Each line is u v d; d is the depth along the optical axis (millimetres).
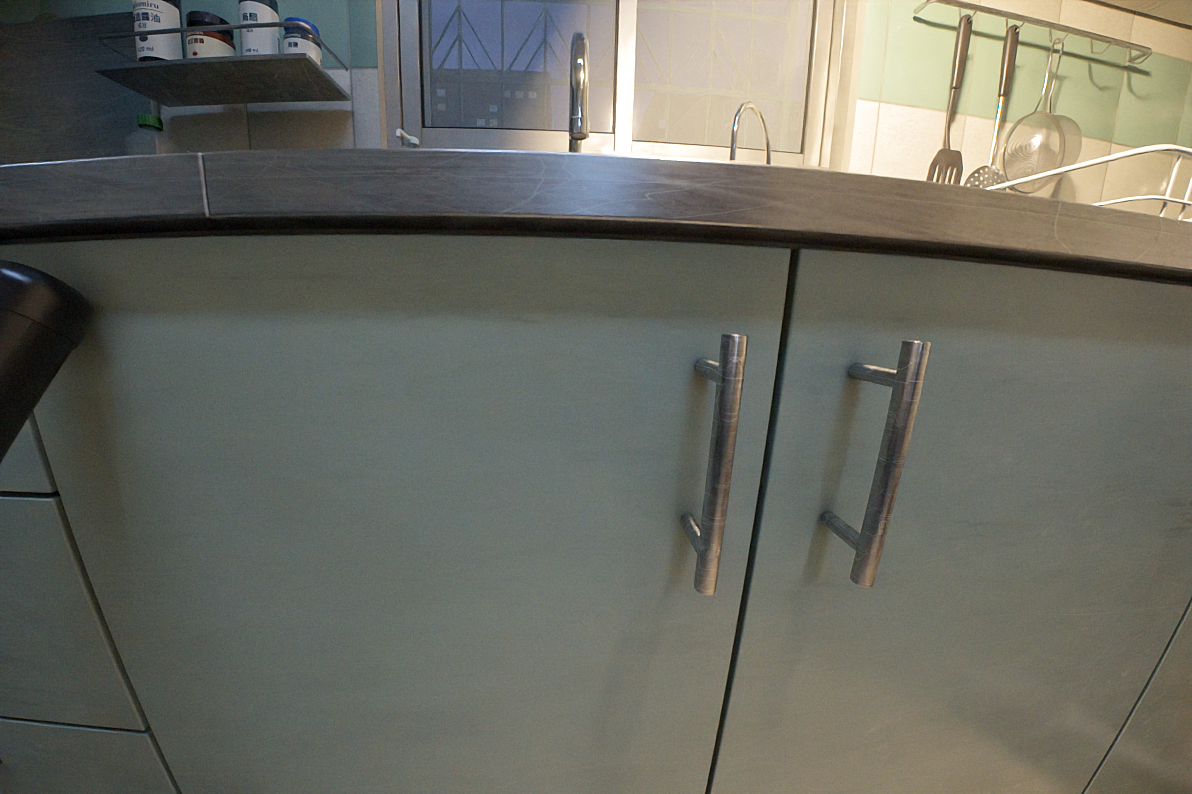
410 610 246
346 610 244
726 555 248
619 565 245
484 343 207
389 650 254
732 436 181
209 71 534
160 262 188
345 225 201
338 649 252
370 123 665
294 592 239
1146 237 198
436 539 235
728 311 210
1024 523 257
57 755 269
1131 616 290
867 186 186
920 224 191
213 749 271
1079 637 291
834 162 741
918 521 250
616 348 212
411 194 177
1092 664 301
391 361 207
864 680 284
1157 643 302
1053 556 266
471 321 204
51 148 617
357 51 635
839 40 693
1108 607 285
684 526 231
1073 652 295
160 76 534
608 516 236
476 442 221
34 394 163
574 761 288
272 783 282
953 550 258
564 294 203
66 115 606
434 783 288
